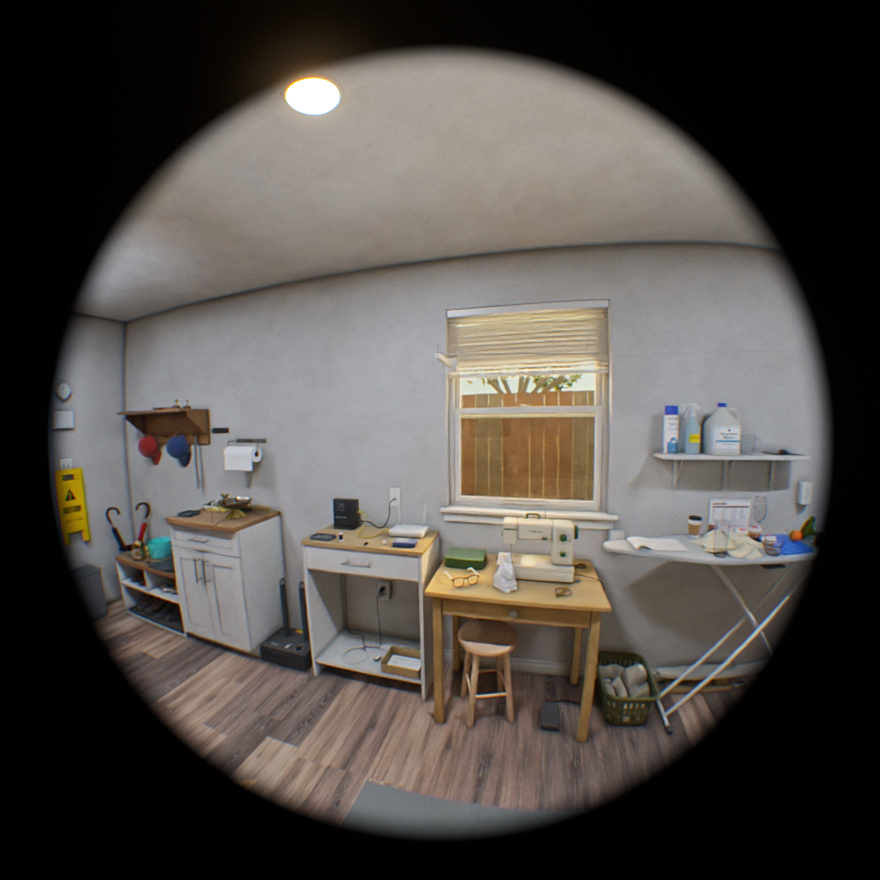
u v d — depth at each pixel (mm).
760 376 1574
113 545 2566
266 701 1682
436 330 1981
